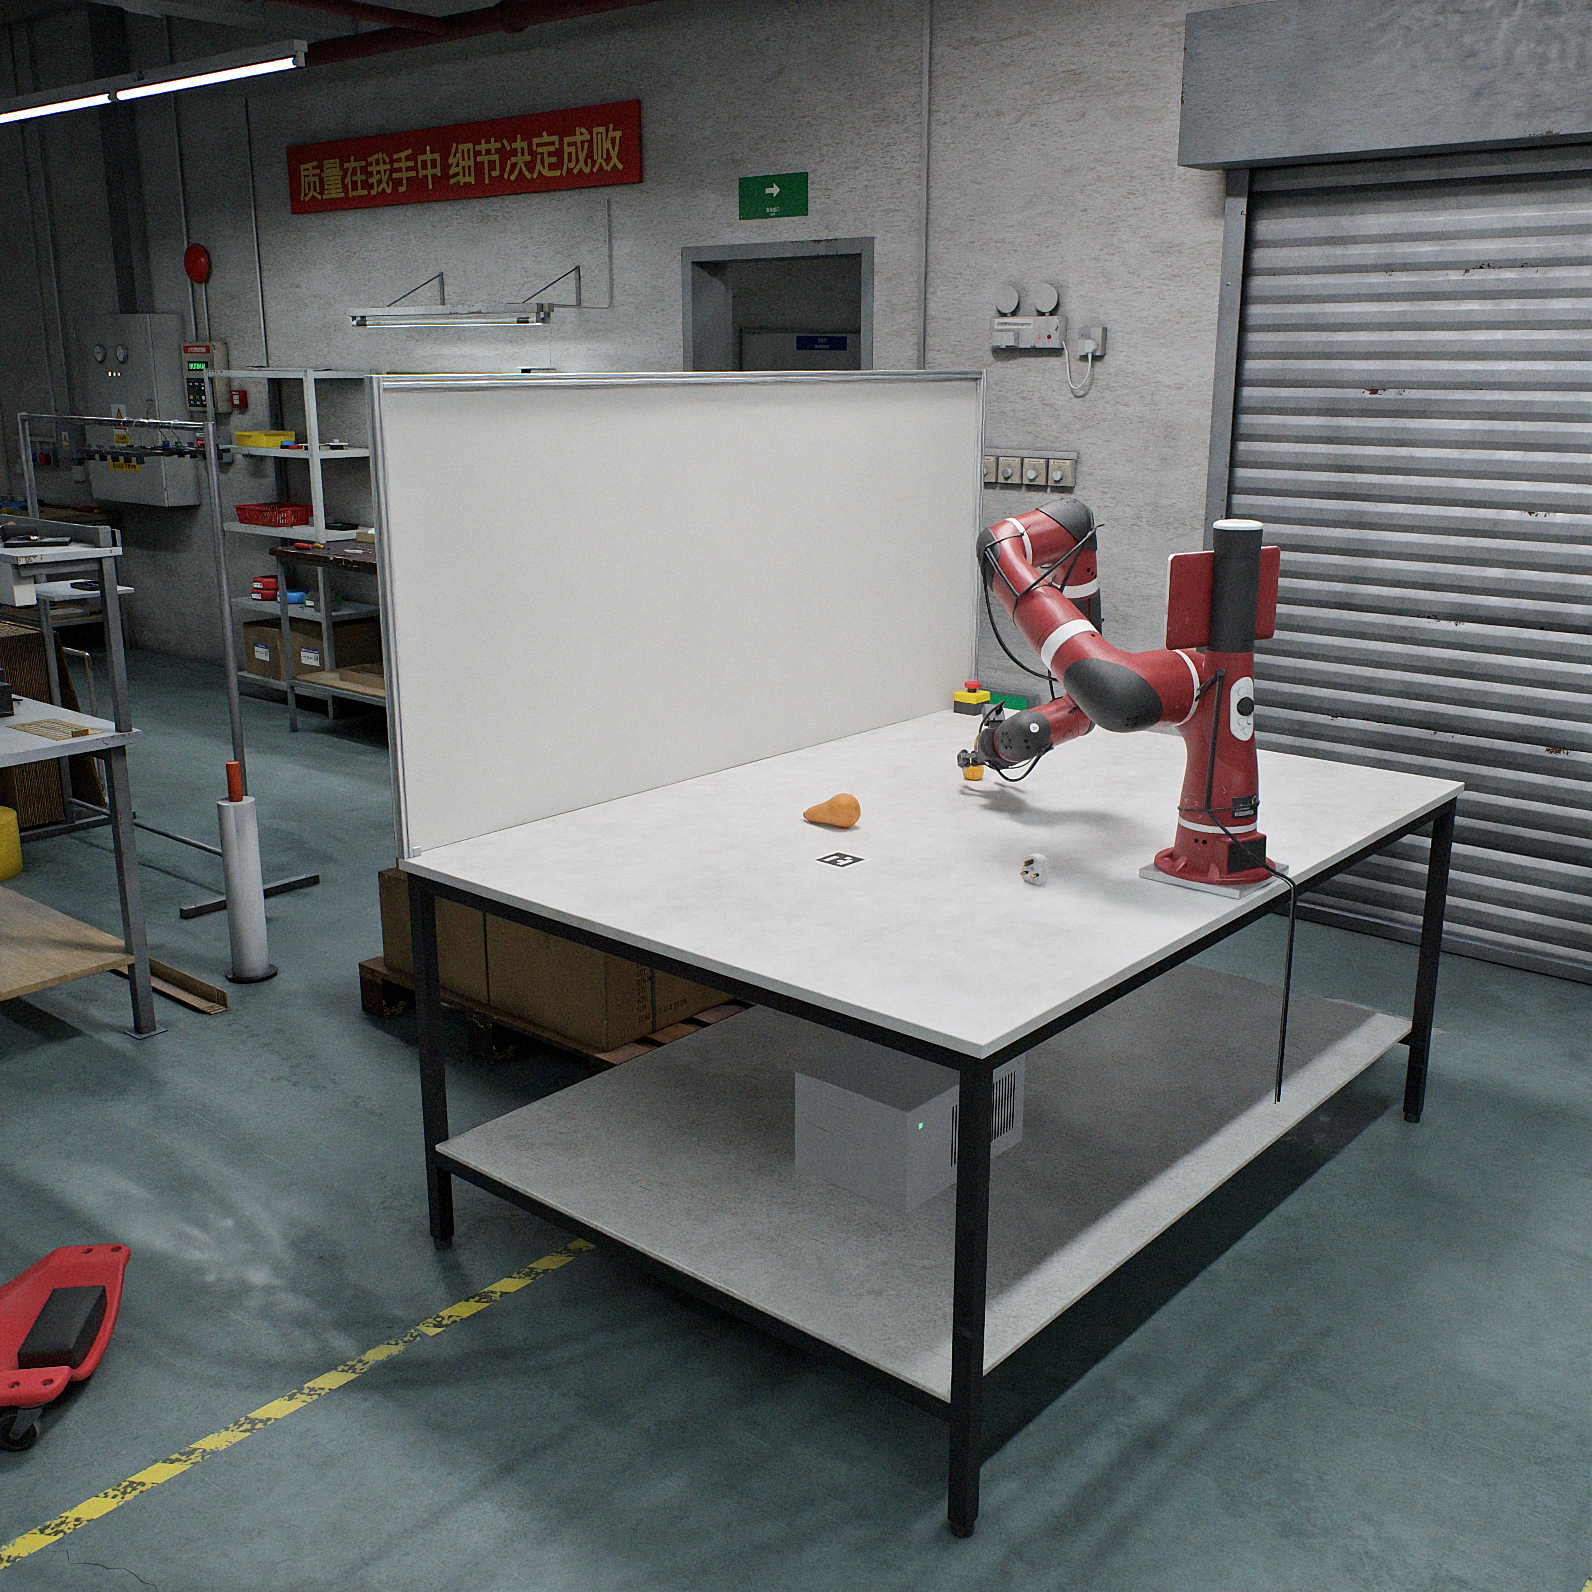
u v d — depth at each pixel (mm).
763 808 3347
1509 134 4108
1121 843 3110
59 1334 2742
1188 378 5110
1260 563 2825
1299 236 4769
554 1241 3240
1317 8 4348
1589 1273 3134
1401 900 4898
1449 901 4807
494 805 3169
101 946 4216
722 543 3531
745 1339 2918
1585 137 4080
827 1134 2977
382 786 6653
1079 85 5153
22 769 5854
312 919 5085
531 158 6763
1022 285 5425
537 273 6911
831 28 5712
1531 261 4384
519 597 3128
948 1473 2570
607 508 3261
